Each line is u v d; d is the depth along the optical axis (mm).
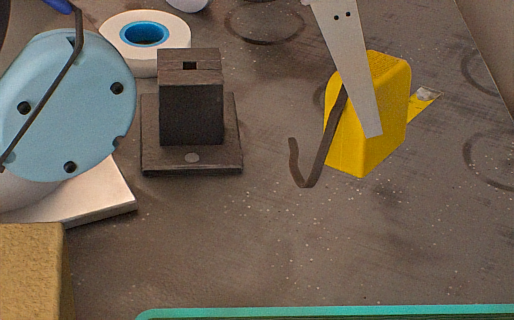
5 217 677
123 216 699
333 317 630
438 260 679
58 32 500
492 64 1001
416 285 660
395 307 639
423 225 706
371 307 638
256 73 845
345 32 512
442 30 913
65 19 515
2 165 508
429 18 929
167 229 691
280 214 708
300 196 724
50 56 488
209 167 732
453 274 670
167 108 721
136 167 741
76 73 501
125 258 667
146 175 731
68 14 499
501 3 971
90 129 529
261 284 654
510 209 724
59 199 693
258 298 644
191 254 673
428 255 683
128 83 525
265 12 923
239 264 668
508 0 951
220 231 692
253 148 765
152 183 728
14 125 498
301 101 816
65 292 516
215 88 713
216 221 699
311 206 716
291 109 807
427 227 705
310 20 916
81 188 703
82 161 540
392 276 665
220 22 906
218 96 718
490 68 1007
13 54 487
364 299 648
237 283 654
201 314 627
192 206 710
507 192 739
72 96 509
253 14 920
